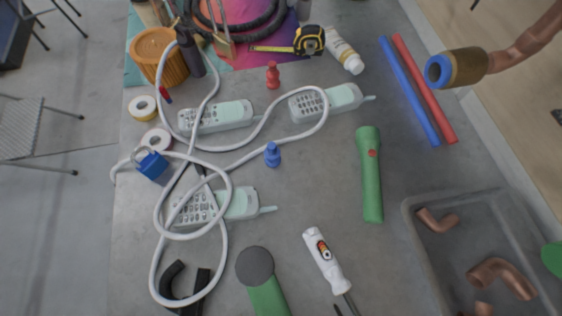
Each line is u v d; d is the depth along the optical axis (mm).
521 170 377
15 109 1304
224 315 333
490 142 420
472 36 267
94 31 1882
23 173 1412
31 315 1124
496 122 258
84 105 1600
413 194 396
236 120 431
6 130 1252
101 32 1876
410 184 403
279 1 576
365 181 380
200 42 512
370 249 363
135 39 459
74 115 1515
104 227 1280
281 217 385
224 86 492
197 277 336
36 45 1831
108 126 1531
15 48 1727
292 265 356
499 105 251
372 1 589
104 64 1742
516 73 230
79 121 1550
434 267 348
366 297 338
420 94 476
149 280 339
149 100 463
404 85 470
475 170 411
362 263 356
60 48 1814
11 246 1249
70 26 1909
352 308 318
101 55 1778
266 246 368
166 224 354
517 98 233
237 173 416
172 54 442
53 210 1321
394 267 353
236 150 433
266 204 393
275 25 538
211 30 556
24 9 1859
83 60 1761
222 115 436
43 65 1748
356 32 547
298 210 389
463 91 456
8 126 1261
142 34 464
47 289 1167
